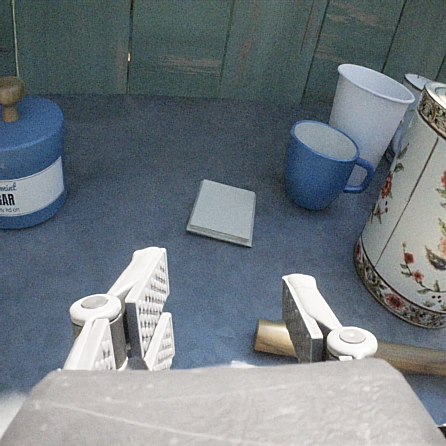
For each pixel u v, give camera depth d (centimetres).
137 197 29.2
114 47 39.4
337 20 44.9
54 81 39.5
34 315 19.8
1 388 16.4
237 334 21.8
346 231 31.3
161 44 40.9
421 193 21.3
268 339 20.3
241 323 22.4
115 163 32.1
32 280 21.5
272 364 20.7
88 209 27.1
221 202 29.6
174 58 42.3
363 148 34.0
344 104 33.2
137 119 38.8
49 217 25.4
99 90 41.9
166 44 41.0
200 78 44.8
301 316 12.0
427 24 48.4
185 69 43.5
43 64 37.9
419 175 21.3
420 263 22.5
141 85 43.1
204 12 40.0
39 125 22.7
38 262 22.6
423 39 49.9
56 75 39.2
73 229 25.3
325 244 29.4
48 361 18.1
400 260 23.5
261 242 28.1
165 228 27.3
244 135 40.5
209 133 39.3
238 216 28.7
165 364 13.8
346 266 28.0
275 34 43.9
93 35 37.9
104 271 23.2
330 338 10.3
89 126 36.0
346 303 25.2
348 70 35.8
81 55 38.8
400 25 47.5
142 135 36.5
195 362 19.9
